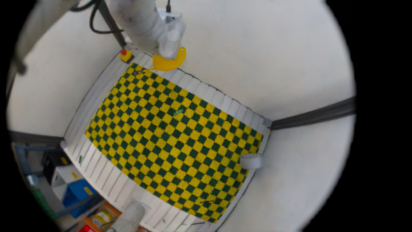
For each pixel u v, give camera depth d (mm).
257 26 207
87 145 499
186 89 592
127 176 458
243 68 359
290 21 140
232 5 194
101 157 483
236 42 287
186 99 574
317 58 144
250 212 297
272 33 194
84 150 490
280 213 185
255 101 468
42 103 320
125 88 599
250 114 546
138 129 531
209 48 370
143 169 472
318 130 222
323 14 72
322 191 104
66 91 448
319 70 159
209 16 261
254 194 359
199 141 511
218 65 424
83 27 369
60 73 372
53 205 508
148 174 463
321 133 204
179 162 483
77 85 505
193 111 555
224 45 320
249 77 371
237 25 235
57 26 250
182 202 420
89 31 413
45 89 319
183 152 497
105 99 581
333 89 150
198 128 530
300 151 266
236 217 339
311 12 90
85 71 517
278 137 435
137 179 455
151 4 118
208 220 381
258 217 245
